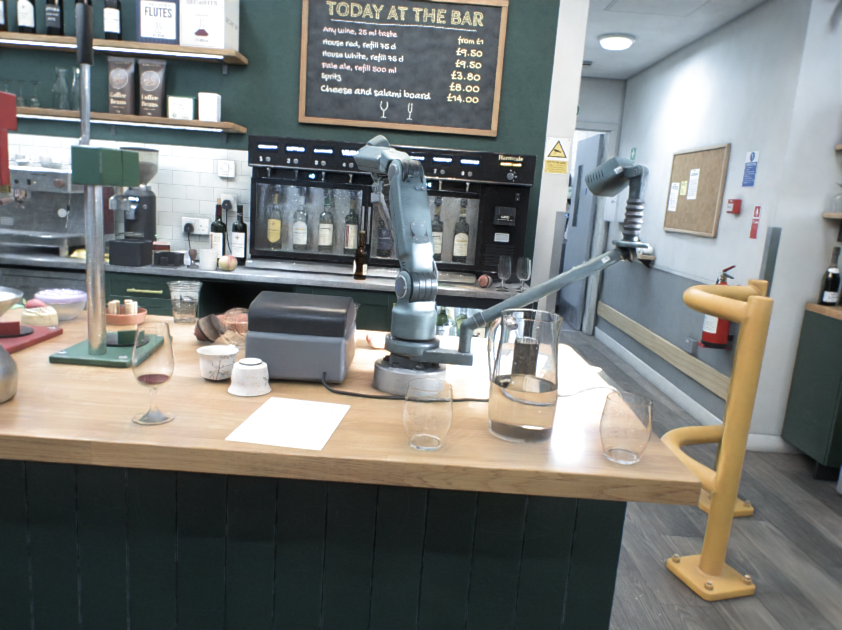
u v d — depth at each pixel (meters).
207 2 3.098
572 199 7.577
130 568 1.246
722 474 2.280
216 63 3.370
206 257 2.926
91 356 1.293
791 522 2.890
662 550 2.570
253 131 3.435
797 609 2.244
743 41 4.000
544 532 1.228
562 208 3.505
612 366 5.514
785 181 3.473
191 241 3.536
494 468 0.937
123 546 1.237
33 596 1.258
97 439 0.934
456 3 3.300
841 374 3.243
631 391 4.795
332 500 1.217
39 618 1.267
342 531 1.229
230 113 3.418
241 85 3.390
